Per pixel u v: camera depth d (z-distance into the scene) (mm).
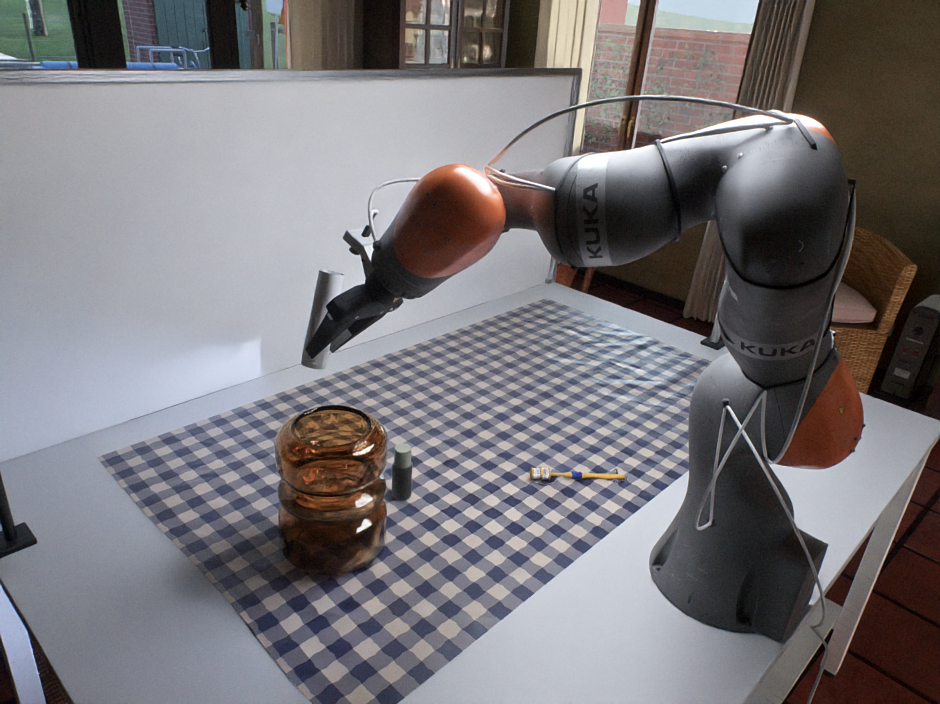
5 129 1240
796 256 721
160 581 1172
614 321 2312
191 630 1087
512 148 2211
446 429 1648
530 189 842
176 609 1122
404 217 897
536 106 2224
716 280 4596
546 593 1202
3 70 1193
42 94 1261
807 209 709
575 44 4838
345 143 1754
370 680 1026
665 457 1603
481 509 1391
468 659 1071
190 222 1537
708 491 953
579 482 1493
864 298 3601
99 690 987
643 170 800
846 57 3847
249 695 993
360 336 2022
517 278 2471
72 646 1049
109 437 1533
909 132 3728
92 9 3880
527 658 1079
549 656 1086
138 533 1271
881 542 1984
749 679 1074
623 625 1151
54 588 1146
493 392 1823
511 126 2172
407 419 1676
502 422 1691
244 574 1196
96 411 1535
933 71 3591
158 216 1483
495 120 2112
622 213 795
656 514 1416
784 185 721
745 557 1129
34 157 1285
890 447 1711
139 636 1072
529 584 1218
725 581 1146
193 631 1085
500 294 2433
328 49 4691
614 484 1494
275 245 1712
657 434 1690
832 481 1564
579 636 1124
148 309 1538
